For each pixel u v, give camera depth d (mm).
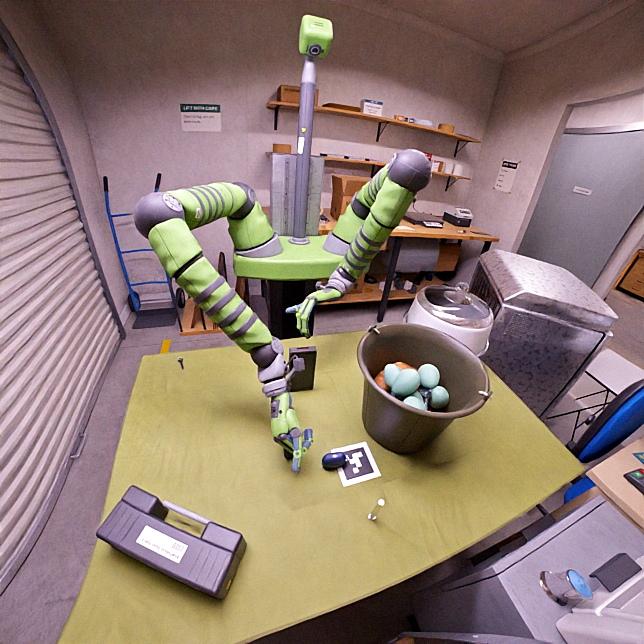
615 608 379
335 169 2297
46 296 1148
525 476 618
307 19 605
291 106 1765
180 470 572
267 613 378
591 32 1508
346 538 495
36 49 1203
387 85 1972
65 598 797
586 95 1544
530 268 1458
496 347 1330
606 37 1454
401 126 2195
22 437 925
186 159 1917
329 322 2504
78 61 1379
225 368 859
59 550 891
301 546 476
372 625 826
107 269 1942
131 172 1837
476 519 531
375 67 1867
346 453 658
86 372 1469
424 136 2311
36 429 991
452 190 2726
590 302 1157
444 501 567
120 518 407
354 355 974
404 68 1915
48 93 1233
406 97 2064
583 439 810
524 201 2164
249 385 812
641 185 2095
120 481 525
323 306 2729
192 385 785
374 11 1623
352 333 1083
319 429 710
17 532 848
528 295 1152
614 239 2349
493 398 849
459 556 1034
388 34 1736
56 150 1229
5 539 823
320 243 1096
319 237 1164
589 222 2564
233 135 1918
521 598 441
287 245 1041
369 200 829
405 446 634
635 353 2584
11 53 1035
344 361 942
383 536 501
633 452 715
